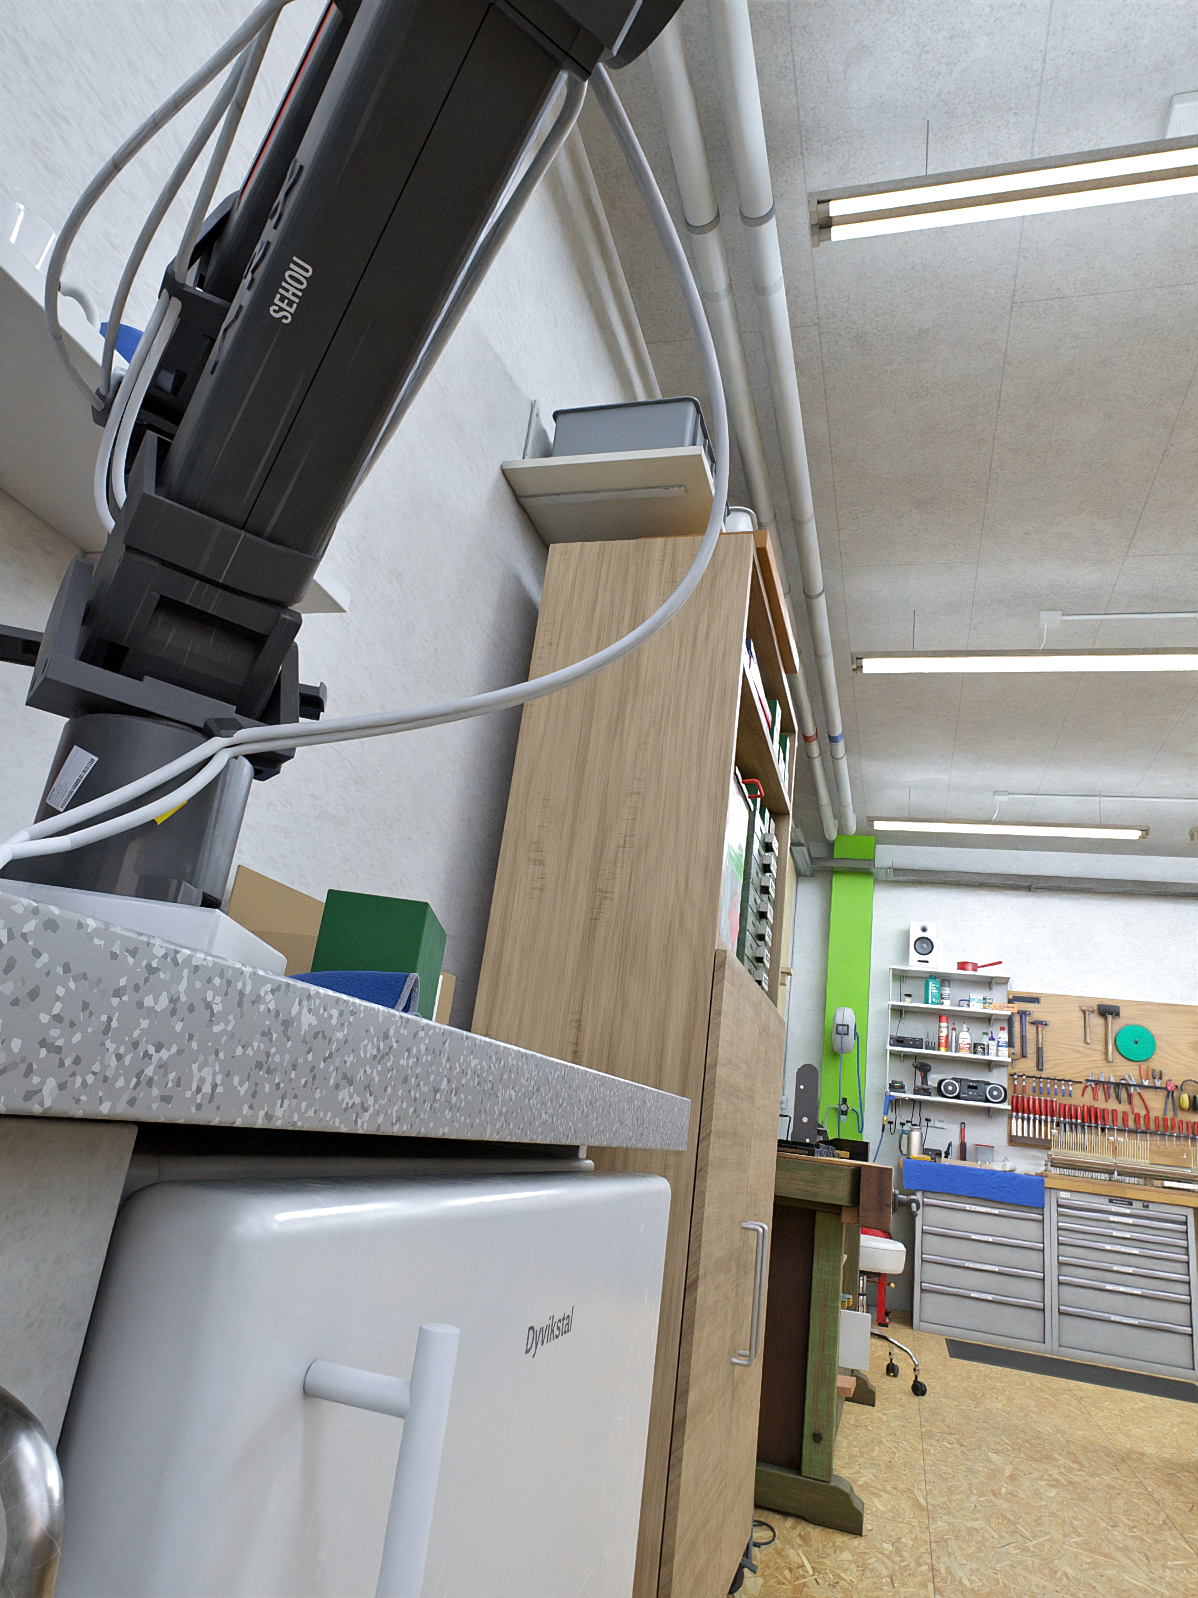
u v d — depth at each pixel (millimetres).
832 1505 2468
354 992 527
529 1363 469
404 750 1610
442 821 1748
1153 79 2054
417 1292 357
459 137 281
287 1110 275
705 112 2240
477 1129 399
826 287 2651
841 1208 2556
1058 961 6677
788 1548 2299
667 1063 1565
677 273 334
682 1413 1399
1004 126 2184
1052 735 5121
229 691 353
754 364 2945
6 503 895
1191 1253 5334
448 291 305
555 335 2210
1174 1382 5010
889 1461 3071
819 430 3179
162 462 357
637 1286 662
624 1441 642
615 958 1645
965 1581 2247
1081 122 2155
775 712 2372
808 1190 2535
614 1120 589
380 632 1526
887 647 4465
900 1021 6825
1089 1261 5450
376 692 1520
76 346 694
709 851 1662
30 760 927
